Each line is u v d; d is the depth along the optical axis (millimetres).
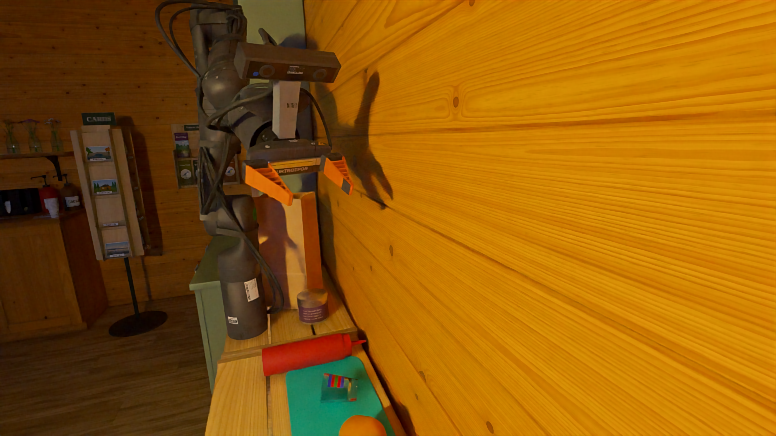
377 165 600
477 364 354
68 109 2842
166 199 3187
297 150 478
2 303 2552
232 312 823
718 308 154
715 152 149
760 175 136
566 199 228
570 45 213
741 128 140
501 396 320
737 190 143
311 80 460
